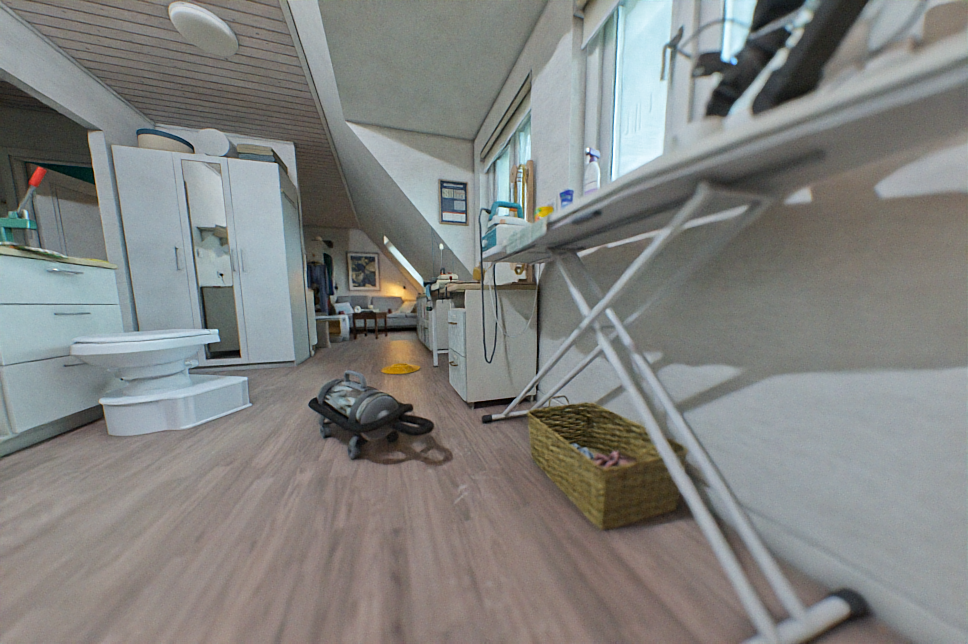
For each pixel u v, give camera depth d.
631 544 0.734
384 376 2.499
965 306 0.462
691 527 0.786
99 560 0.708
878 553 0.557
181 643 0.531
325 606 0.592
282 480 1.024
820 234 0.612
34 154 2.630
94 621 0.570
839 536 0.605
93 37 1.942
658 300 0.816
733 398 0.781
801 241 0.640
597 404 1.297
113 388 1.653
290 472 1.073
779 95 0.516
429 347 3.712
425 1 1.508
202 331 1.624
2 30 1.722
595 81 1.330
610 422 1.113
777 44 0.549
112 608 0.594
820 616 0.534
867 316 0.557
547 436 0.985
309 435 1.378
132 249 2.472
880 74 0.329
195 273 2.617
